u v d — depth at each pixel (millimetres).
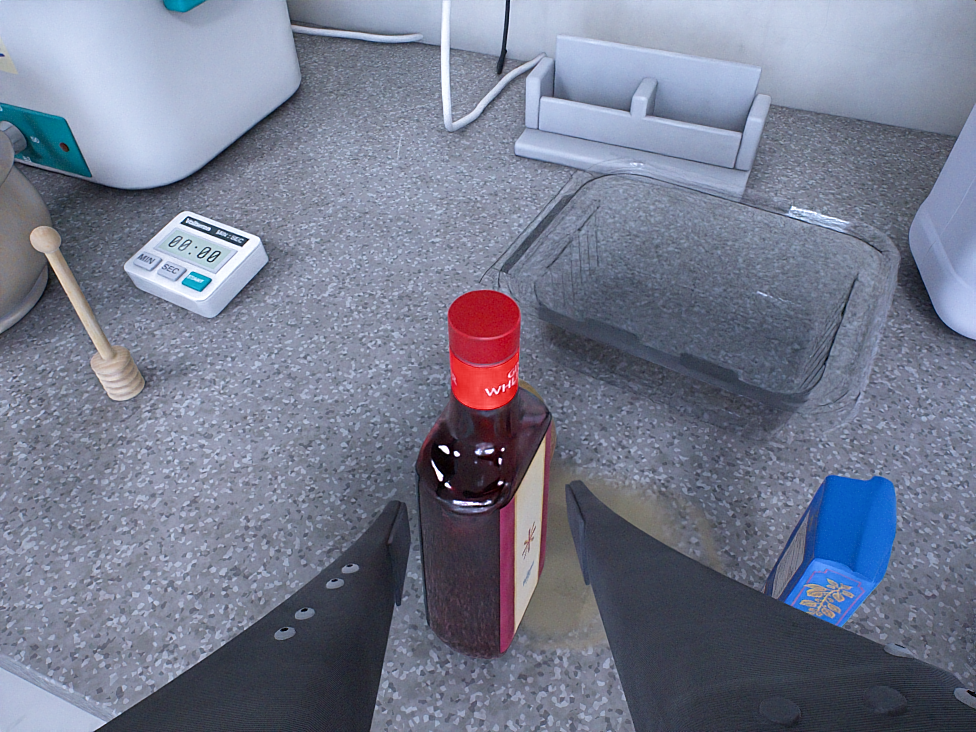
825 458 381
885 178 559
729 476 373
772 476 373
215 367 428
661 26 634
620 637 115
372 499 365
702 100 554
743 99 541
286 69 621
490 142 600
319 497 366
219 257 462
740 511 359
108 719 319
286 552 346
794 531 267
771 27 601
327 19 758
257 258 472
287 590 333
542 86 568
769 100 533
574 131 576
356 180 562
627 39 653
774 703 84
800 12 585
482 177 564
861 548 218
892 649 93
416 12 714
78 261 497
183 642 316
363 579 135
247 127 595
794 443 387
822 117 624
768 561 341
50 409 407
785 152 586
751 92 536
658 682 95
